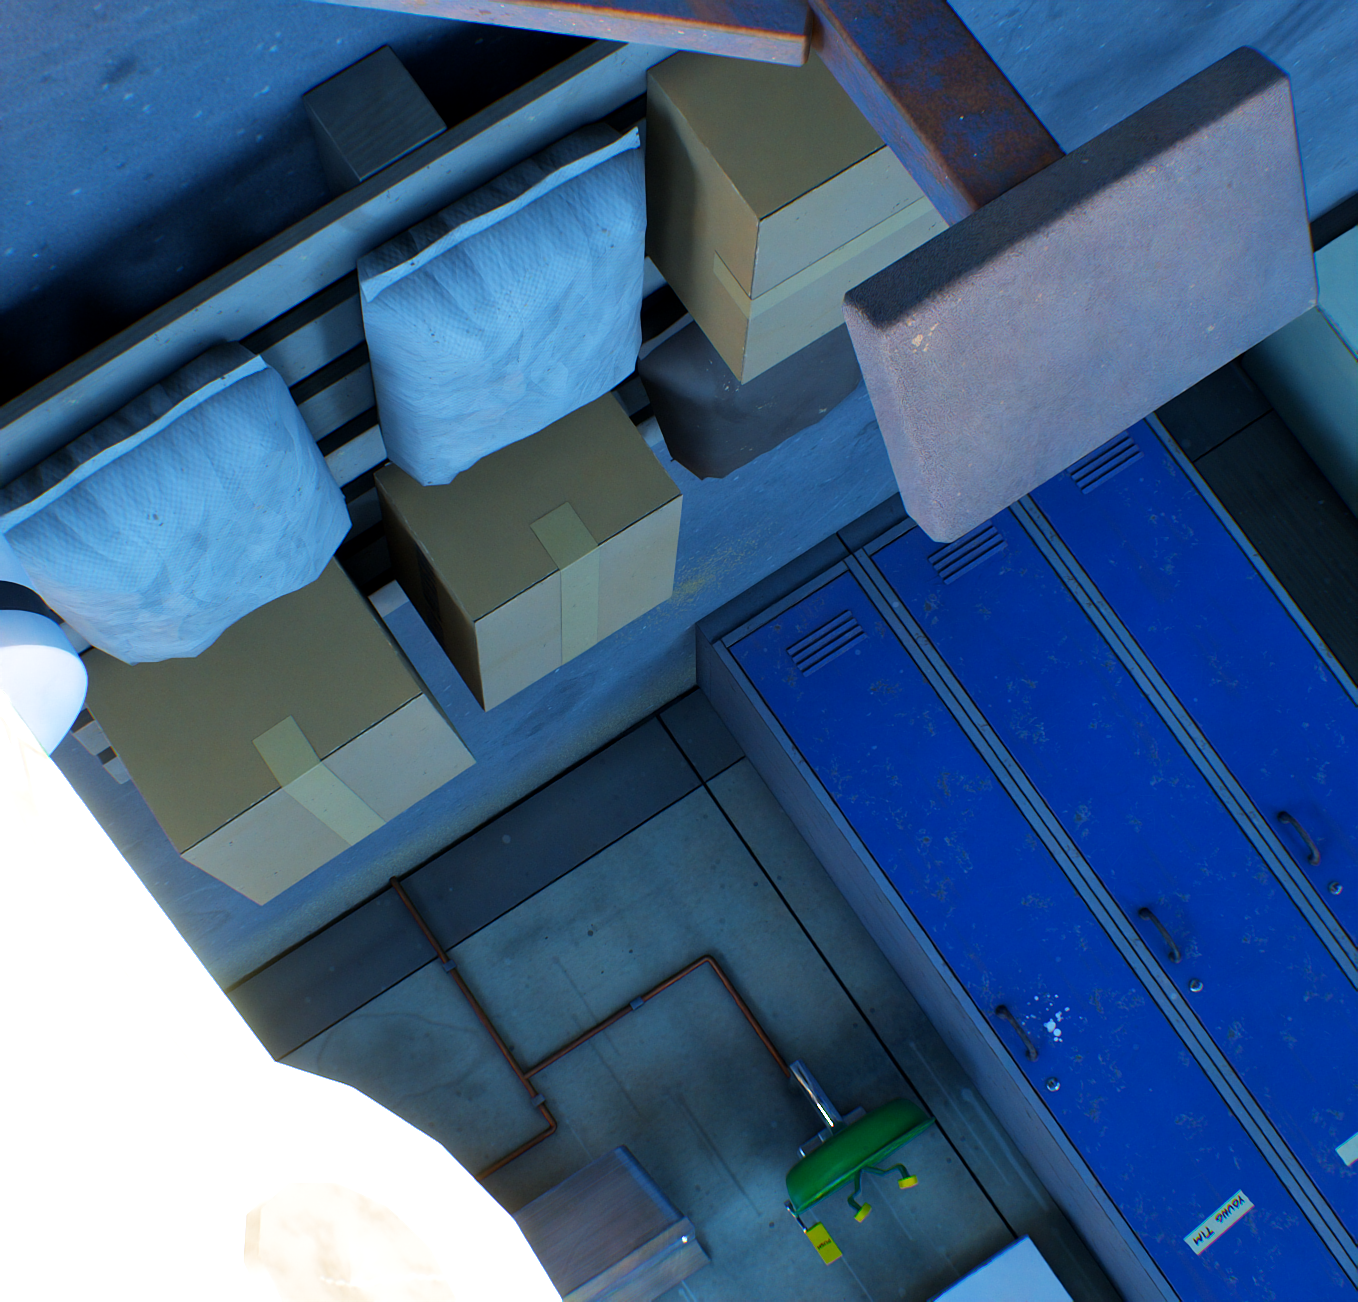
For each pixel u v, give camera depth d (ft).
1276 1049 15.812
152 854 13.951
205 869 9.878
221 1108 0.256
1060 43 11.550
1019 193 3.940
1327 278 16.739
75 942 0.261
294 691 9.644
